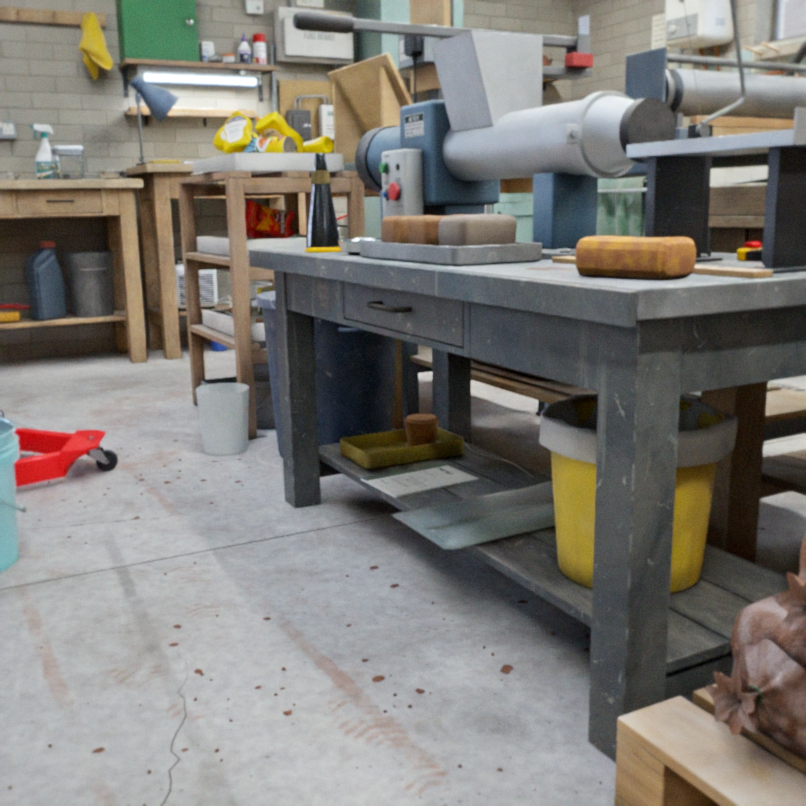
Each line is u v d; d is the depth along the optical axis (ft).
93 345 15.205
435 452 6.922
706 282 3.415
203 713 4.285
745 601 4.391
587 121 4.738
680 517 4.361
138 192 14.799
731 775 3.125
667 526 3.666
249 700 4.392
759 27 14.482
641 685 3.766
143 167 13.740
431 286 4.471
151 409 10.827
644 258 3.510
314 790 3.703
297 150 9.514
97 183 13.236
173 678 4.610
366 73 9.336
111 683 4.570
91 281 13.897
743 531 5.674
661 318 3.302
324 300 6.158
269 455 8.728
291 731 4.126
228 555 6.235
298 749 3.987
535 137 5.126
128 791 3.714
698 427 4.809
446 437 7.283
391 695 4.416
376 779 3.768
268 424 9.730
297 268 6.078
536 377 7.681
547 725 4.135
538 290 3.683
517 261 4.652
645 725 3.438
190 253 10.398
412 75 7.765
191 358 10.864
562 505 4.605
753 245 4.517
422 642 4.946
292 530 6.696
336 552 6.256
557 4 18.151
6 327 13.342
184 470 8.279
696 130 4.701
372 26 5.283
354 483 7.801
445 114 6.010
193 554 6.264
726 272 3.644
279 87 15.808
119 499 7.482
